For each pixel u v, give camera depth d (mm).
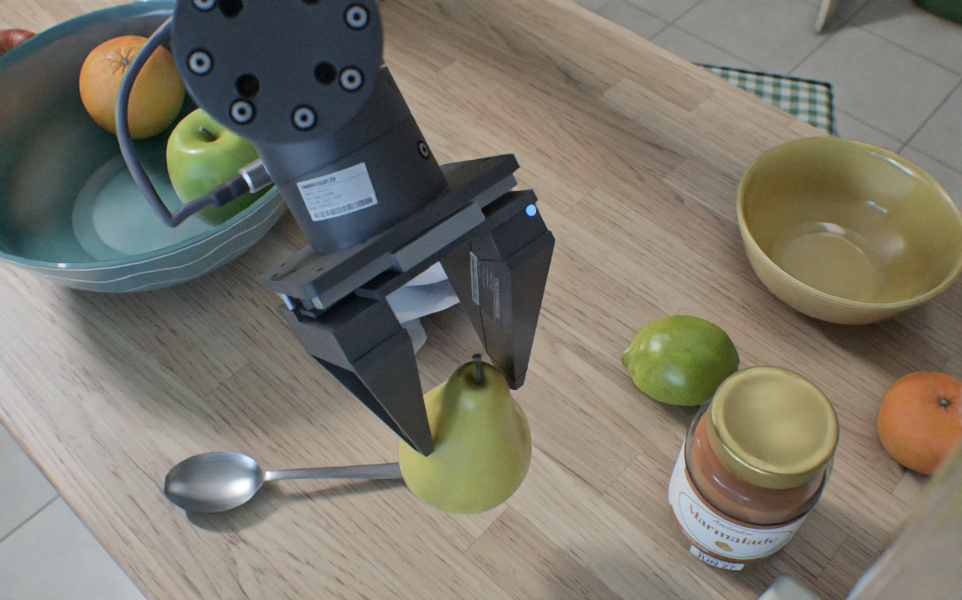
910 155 2001
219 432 564
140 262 530
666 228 663
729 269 638
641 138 721
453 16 824
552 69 775
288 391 582
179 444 559
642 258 646
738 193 597
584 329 609
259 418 570
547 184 691
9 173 648
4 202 632
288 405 575
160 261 537
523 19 820
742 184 602
